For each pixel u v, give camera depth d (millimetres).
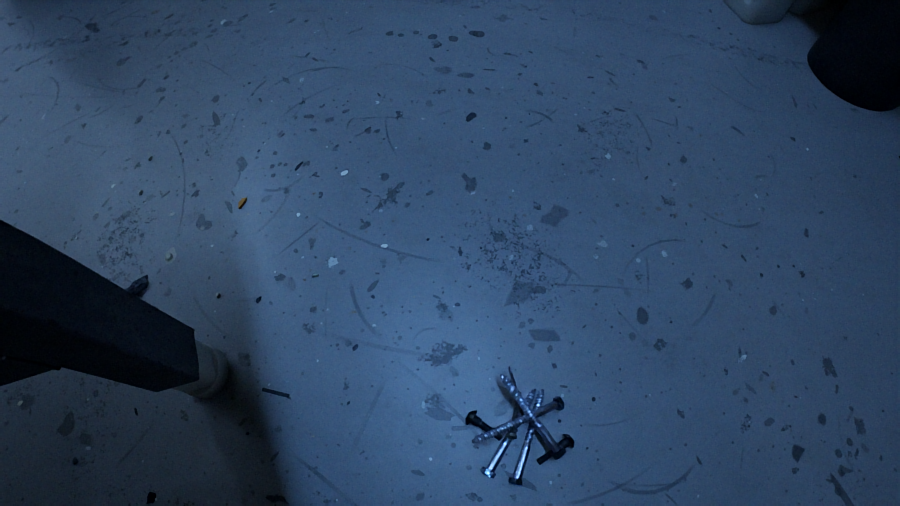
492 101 619
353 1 747
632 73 653
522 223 532
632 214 536
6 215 561
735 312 477
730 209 540
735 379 442
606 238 522
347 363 463
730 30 731
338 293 497
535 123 600
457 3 734
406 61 661
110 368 291
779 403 426
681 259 509
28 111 667
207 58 694
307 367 461
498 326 478
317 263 513
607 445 421
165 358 334
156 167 587
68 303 229
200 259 518
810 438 405
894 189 559
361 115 611
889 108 631
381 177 562
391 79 643
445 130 595
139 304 317
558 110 612
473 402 444
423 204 545
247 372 458
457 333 476
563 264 507
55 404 434
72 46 753
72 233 542
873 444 398
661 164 571
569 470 412
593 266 506
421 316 484
